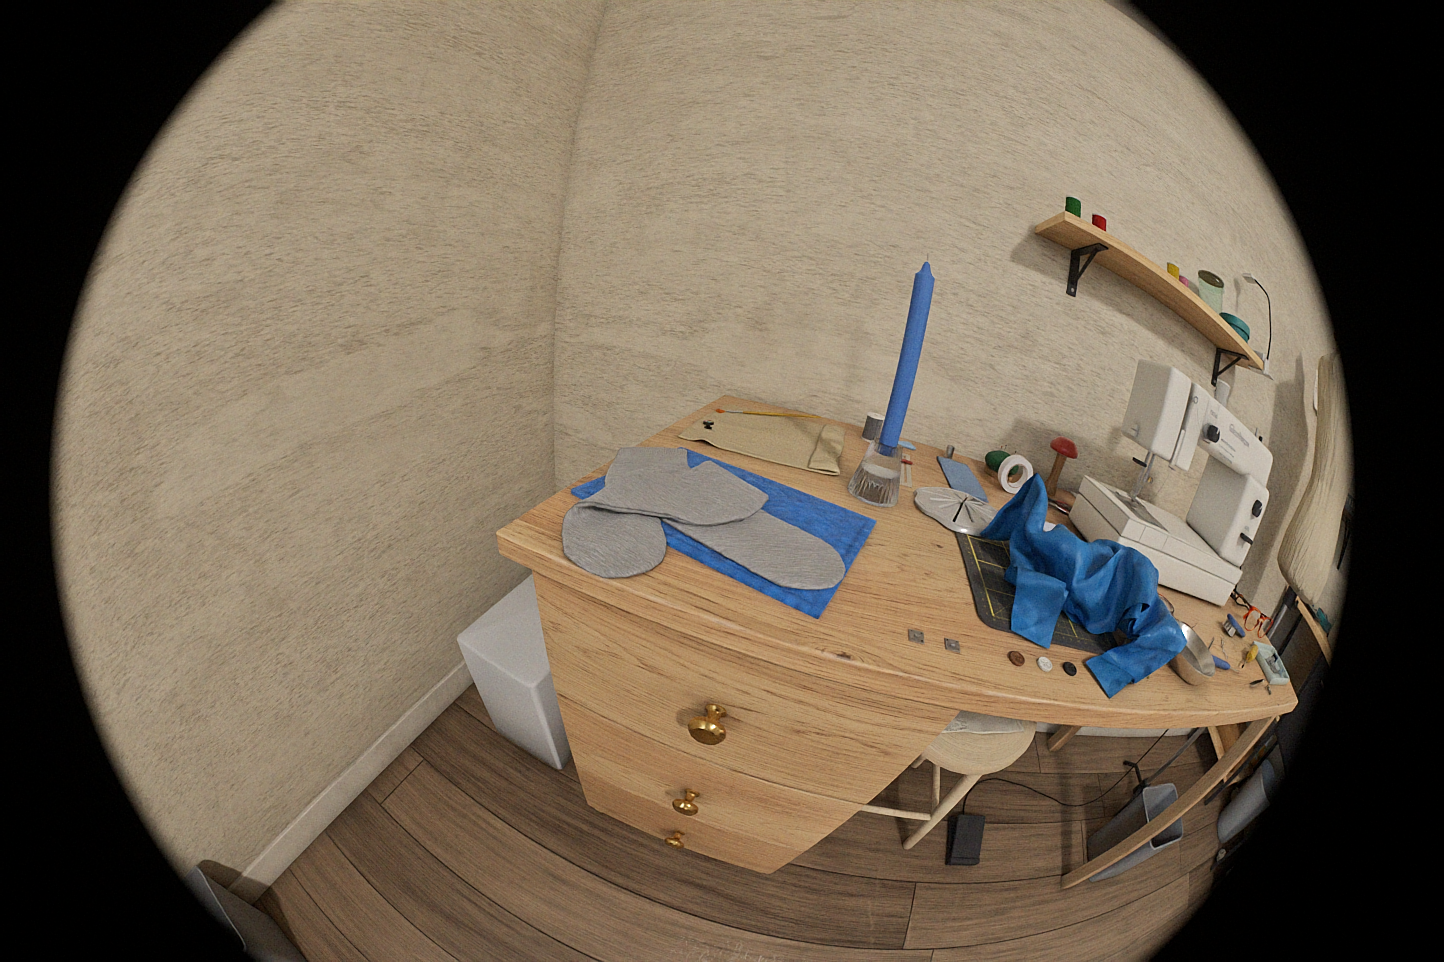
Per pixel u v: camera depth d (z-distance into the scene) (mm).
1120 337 462
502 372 805
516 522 322
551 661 395
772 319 741
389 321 505
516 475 946
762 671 286
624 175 706
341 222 341
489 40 341
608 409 954
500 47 373
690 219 709
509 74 439
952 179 497
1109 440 546
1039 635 240
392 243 446
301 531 431
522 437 931
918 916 419
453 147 449
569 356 936
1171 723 135
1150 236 327
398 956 194
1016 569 291
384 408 551
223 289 201
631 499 334
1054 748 743
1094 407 542
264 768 288
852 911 465
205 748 168
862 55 424
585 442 1017
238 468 303
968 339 614
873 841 620
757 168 620
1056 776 663
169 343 140
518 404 885
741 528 340
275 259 265
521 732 716
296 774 360
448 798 596
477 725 792
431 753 681
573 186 751
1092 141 300
